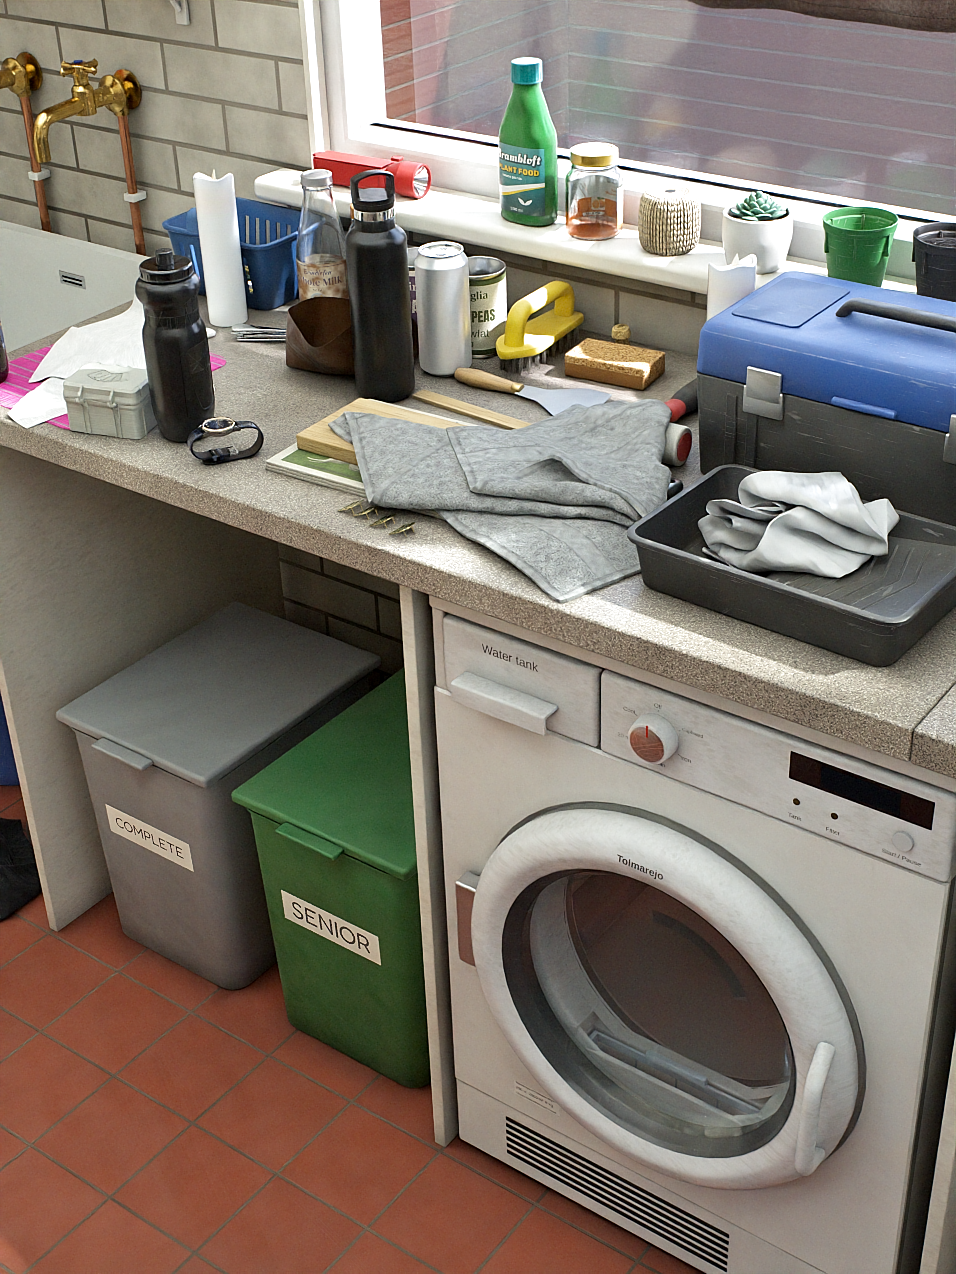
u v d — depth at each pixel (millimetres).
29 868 2803
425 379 2189
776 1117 1858
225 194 2275
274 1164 2293
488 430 1937
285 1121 2355
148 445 2052
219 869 2441
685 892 1759
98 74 2662
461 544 1819
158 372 2000
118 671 2640
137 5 2549
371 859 2176
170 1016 2534
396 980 2285
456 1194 2240
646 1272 2129
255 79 2474
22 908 2751
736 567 1746
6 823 2914
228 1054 2465
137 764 2370
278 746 2448
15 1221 2228
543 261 2310
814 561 1662
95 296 2785
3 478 2348
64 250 2786
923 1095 1772
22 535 2405
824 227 1985
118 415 2055
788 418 1825
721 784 1724
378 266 2031
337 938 2322
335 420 1998
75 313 2832
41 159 2537
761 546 1685
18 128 2830
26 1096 2411
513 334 2171
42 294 2864
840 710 1548
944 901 1626
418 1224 2202
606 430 1957
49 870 2644
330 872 2258
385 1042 2372
